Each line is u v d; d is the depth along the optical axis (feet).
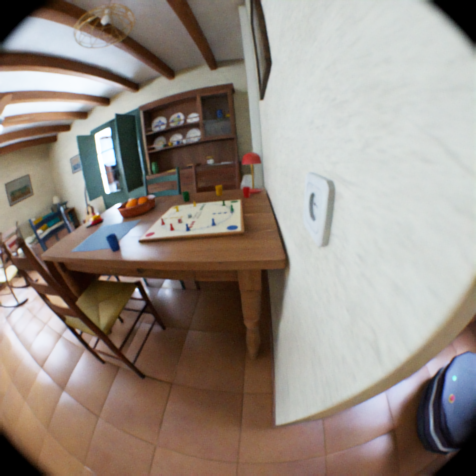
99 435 0.973
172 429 1.528
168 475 0.703
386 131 0.228
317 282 0.762
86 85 3.917
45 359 1.883
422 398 0.895
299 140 0.888
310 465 0.830
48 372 1.622
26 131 3.498
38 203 7.686
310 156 0.750
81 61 2.201
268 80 1.585
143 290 2.860
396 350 0.205
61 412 0.959
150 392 2.107
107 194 9.680
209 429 1.601
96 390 1.820
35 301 3.603
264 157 3.728
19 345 1.709
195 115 7.172
